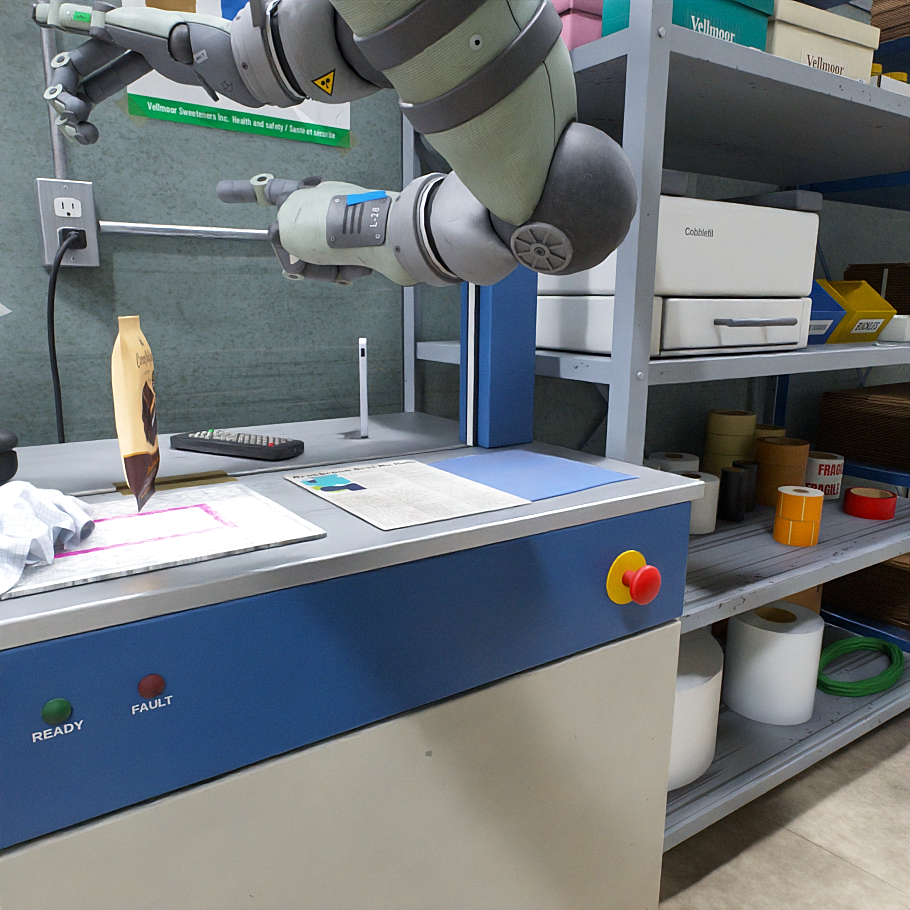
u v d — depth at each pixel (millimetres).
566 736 783
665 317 995
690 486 822
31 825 497
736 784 1309
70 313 1101
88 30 503
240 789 580
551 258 385
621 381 950
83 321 1112
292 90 495
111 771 521
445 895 727
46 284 1077
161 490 779
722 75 973
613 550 770
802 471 1665
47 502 590
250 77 485
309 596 582
